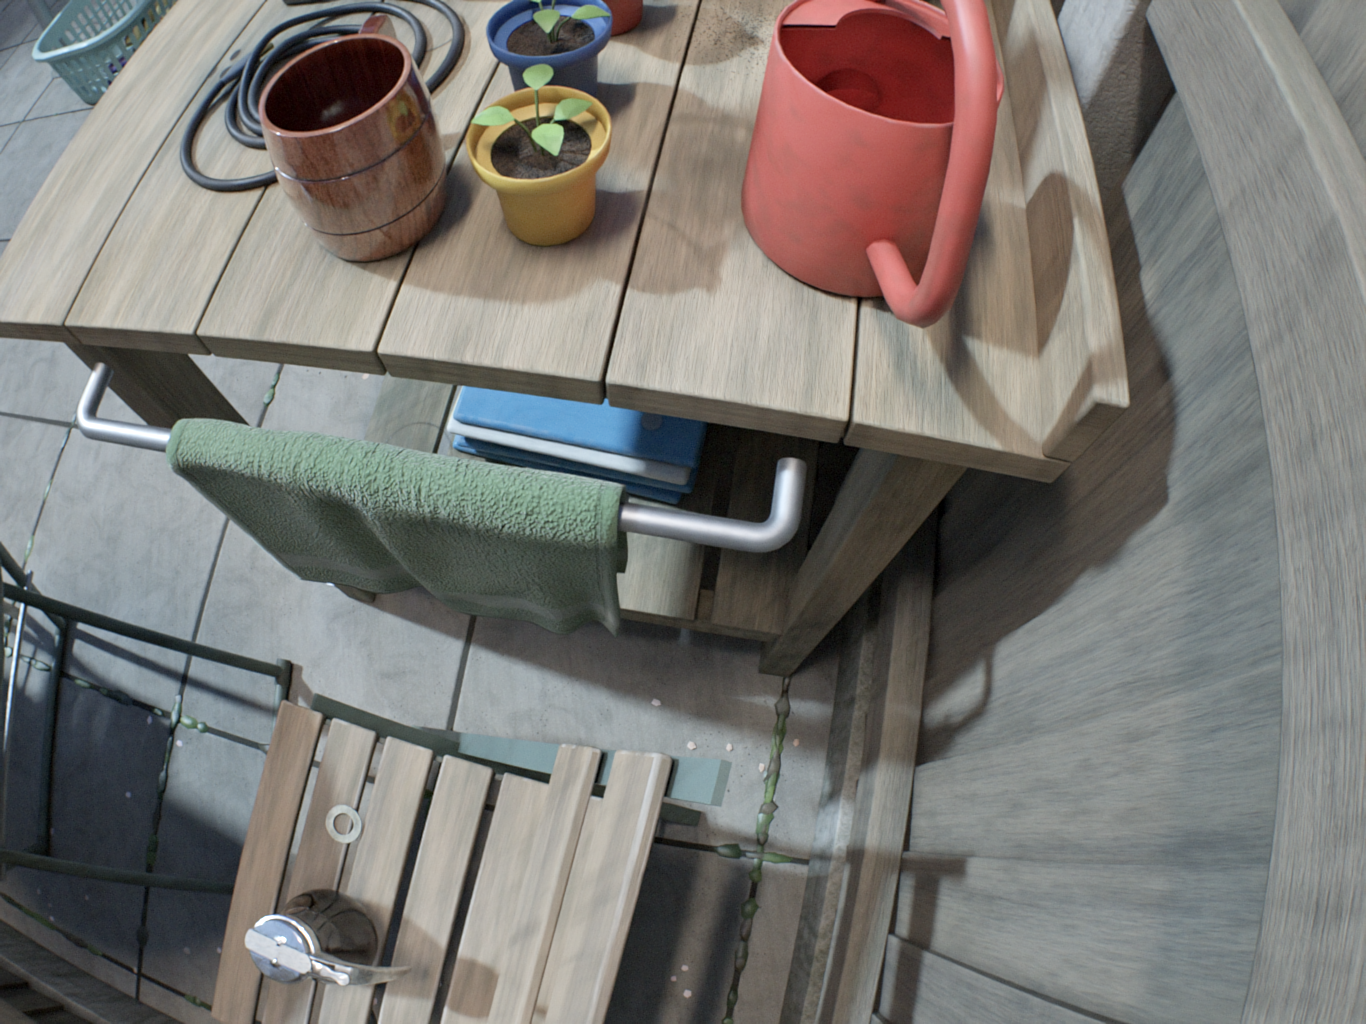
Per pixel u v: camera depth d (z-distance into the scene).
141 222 0.453
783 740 1.167
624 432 0.968
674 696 1.189
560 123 0.405
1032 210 0.441
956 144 0.259
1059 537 0.535
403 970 0.587
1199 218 0.362
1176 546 0.369
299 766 0.703
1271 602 0.284
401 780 0.703
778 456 1.053
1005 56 0.500
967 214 0.275
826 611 0.836
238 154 0.471
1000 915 0.488
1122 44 0.366
